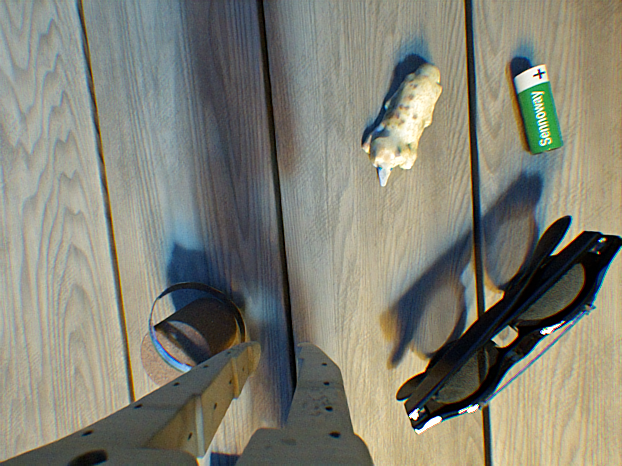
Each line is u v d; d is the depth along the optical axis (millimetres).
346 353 193
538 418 182
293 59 182
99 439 53
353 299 190
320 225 188
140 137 198
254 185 191
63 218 209
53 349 219
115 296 210
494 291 179
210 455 211
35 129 206
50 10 198
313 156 185
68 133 203
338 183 185
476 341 144
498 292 179
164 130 195
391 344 189
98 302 211
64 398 221
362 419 196
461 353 147
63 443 52
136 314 209
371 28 175
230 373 87
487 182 175
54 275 214
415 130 164
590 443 180
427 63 162
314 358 85
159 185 199
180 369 153
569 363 178
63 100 202
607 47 162
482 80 171
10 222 214
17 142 208
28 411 225
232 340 194
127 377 215
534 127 160
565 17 164
